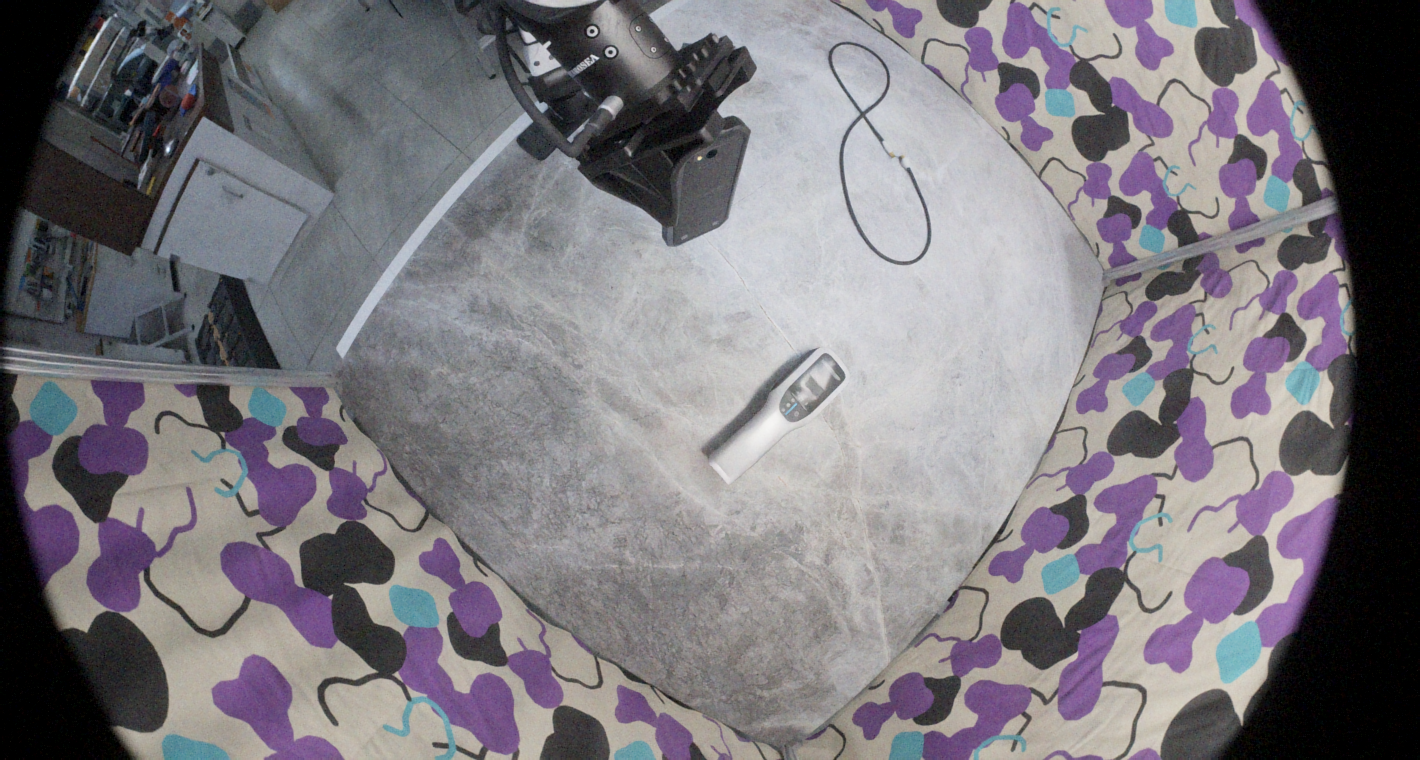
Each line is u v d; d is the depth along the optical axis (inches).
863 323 22.05
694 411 21.66
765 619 20.79
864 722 17.77
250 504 10.03
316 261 53.94
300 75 57.78
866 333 22.01
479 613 17.06
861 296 22.16
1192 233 11.55
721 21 23.62
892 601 20.83
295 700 5.52
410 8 58.58
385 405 21.54
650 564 21.04
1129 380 16.20
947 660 17.13
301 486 13.60
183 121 19.59
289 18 60.71
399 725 8.14
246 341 46.73
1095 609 10.32
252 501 10.22
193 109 19.66
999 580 18.21
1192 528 6.80
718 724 19.73
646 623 20.75
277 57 58.98
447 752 8.46
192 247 29.74
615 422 21.60
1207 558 4.95
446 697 11.01
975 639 16.53
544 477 21.35
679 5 23.87
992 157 23.08
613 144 8.50
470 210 22.43
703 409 21.67
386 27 58.22
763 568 21.04
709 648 20.63
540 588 20.86
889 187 22.69
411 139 55.52
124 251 16.11
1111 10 7.29
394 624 12.28
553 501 21.26
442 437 21.45
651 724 16.80
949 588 20.85
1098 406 18.43
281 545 10.10
